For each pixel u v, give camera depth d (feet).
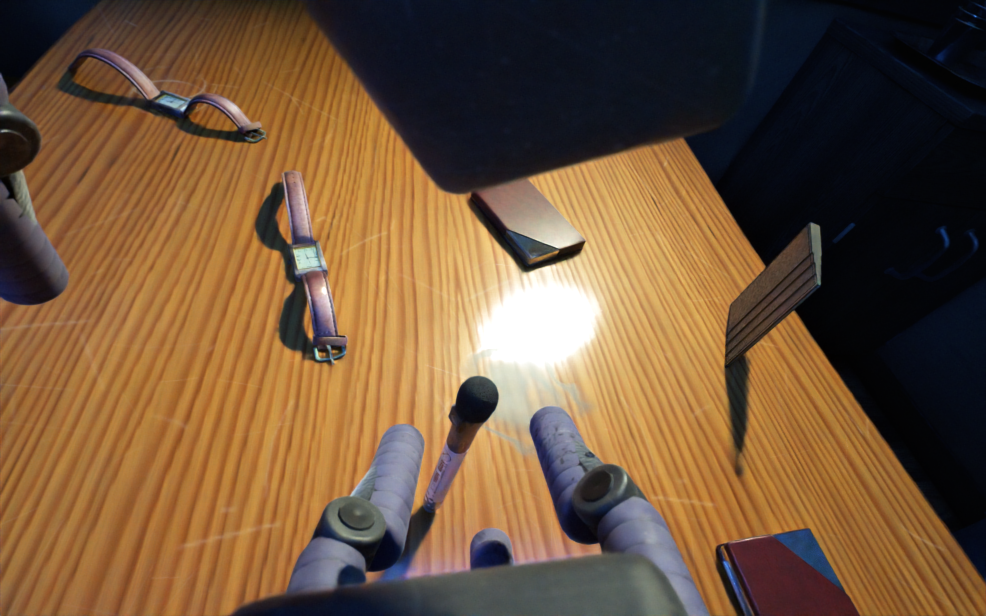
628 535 0.286
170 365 0.906
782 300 1.089
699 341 1.264
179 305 0.993
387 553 0.344
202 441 0.831
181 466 0.799
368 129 1.562
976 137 2.654
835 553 0.958
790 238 3.546
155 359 0.907
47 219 1.058
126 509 0.743
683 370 1.185
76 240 1.040
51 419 0.801
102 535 0.715
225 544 0.742
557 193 1.564
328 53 1.834
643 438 1.032
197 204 1.185
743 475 1.028
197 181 1.236
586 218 1.509
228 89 1.533
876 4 3.258
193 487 0.783
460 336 1.101
